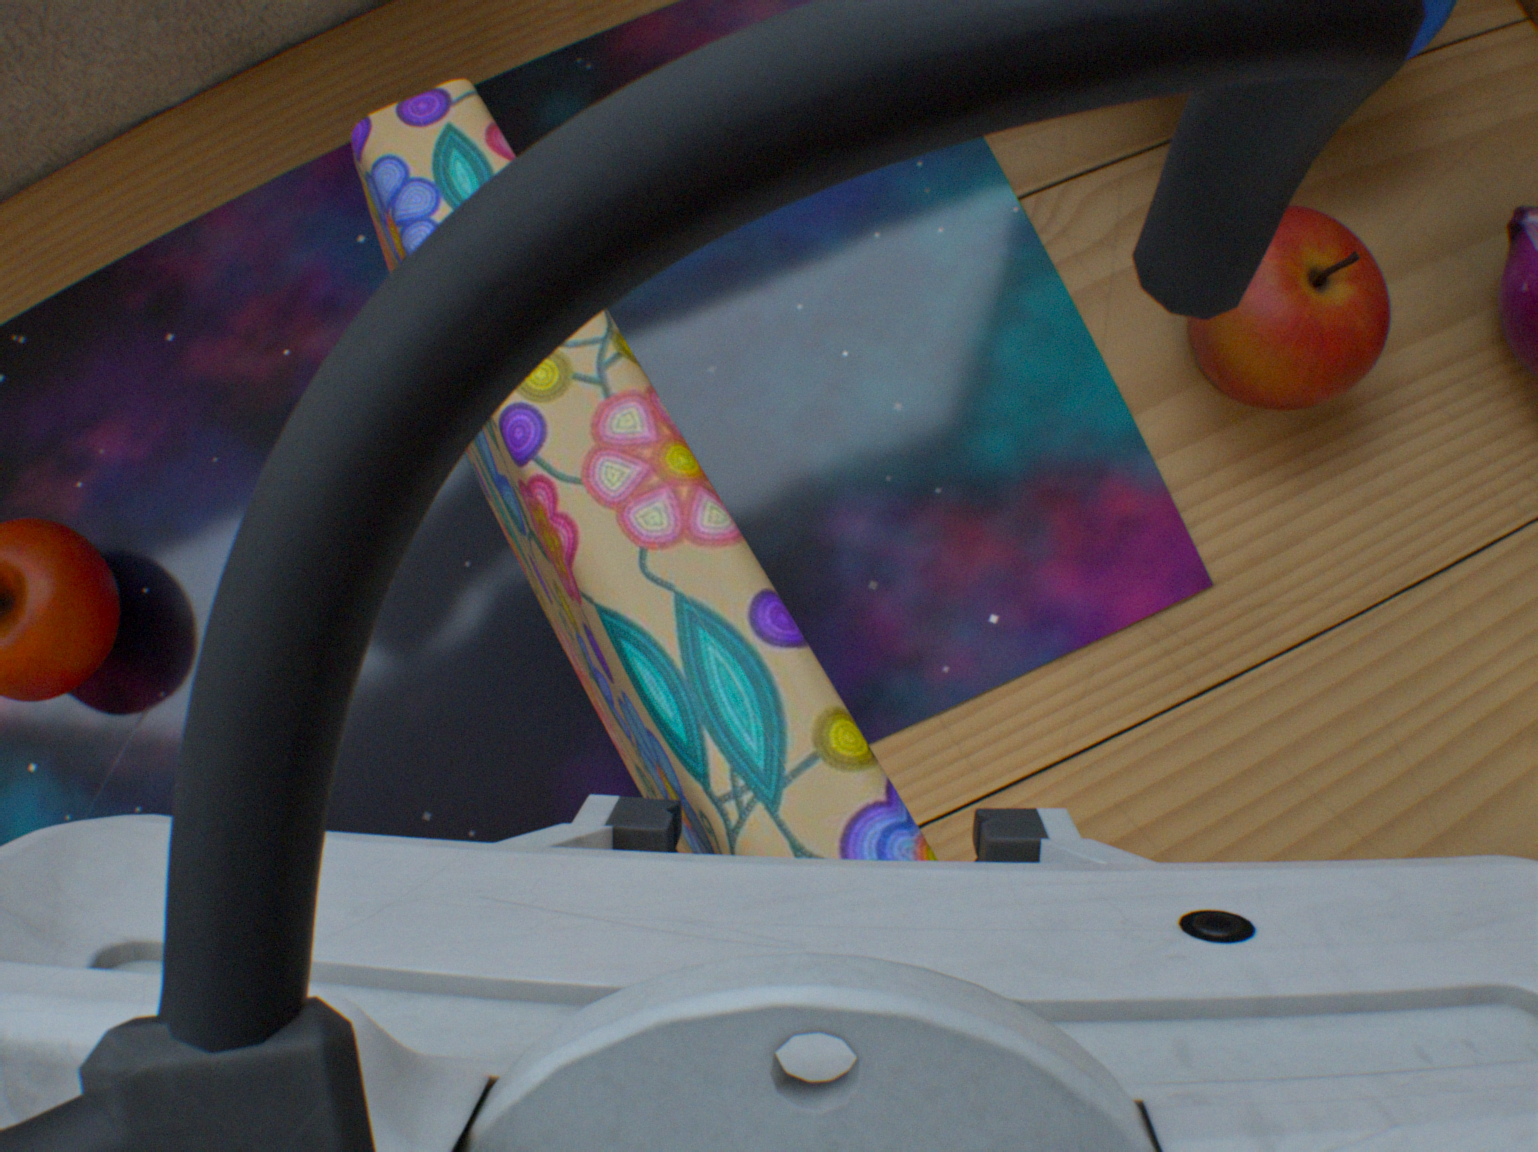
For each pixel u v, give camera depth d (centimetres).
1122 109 44.1
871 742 40.6
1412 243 43.1
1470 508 41.4
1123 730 41.9
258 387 43.1
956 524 41.6
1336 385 37.3
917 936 12.8
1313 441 41.9
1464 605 40.9
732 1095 8.9
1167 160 5.6
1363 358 36.9
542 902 13.5
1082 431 42.0
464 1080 9.6
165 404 43.1
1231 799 40.1
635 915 13.2
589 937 12.7
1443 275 42.8
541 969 11.9
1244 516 41.6
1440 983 11.3
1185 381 42.4
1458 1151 8.5
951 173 43.7
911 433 42.1
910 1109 8.8
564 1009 11.6
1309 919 13.0
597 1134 9.0
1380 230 43.2
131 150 45.1
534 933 12.7
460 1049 10.8
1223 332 37.6
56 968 9.1
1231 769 40.2
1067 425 42.1
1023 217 43.3
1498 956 11.8
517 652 41.3
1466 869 14.1
